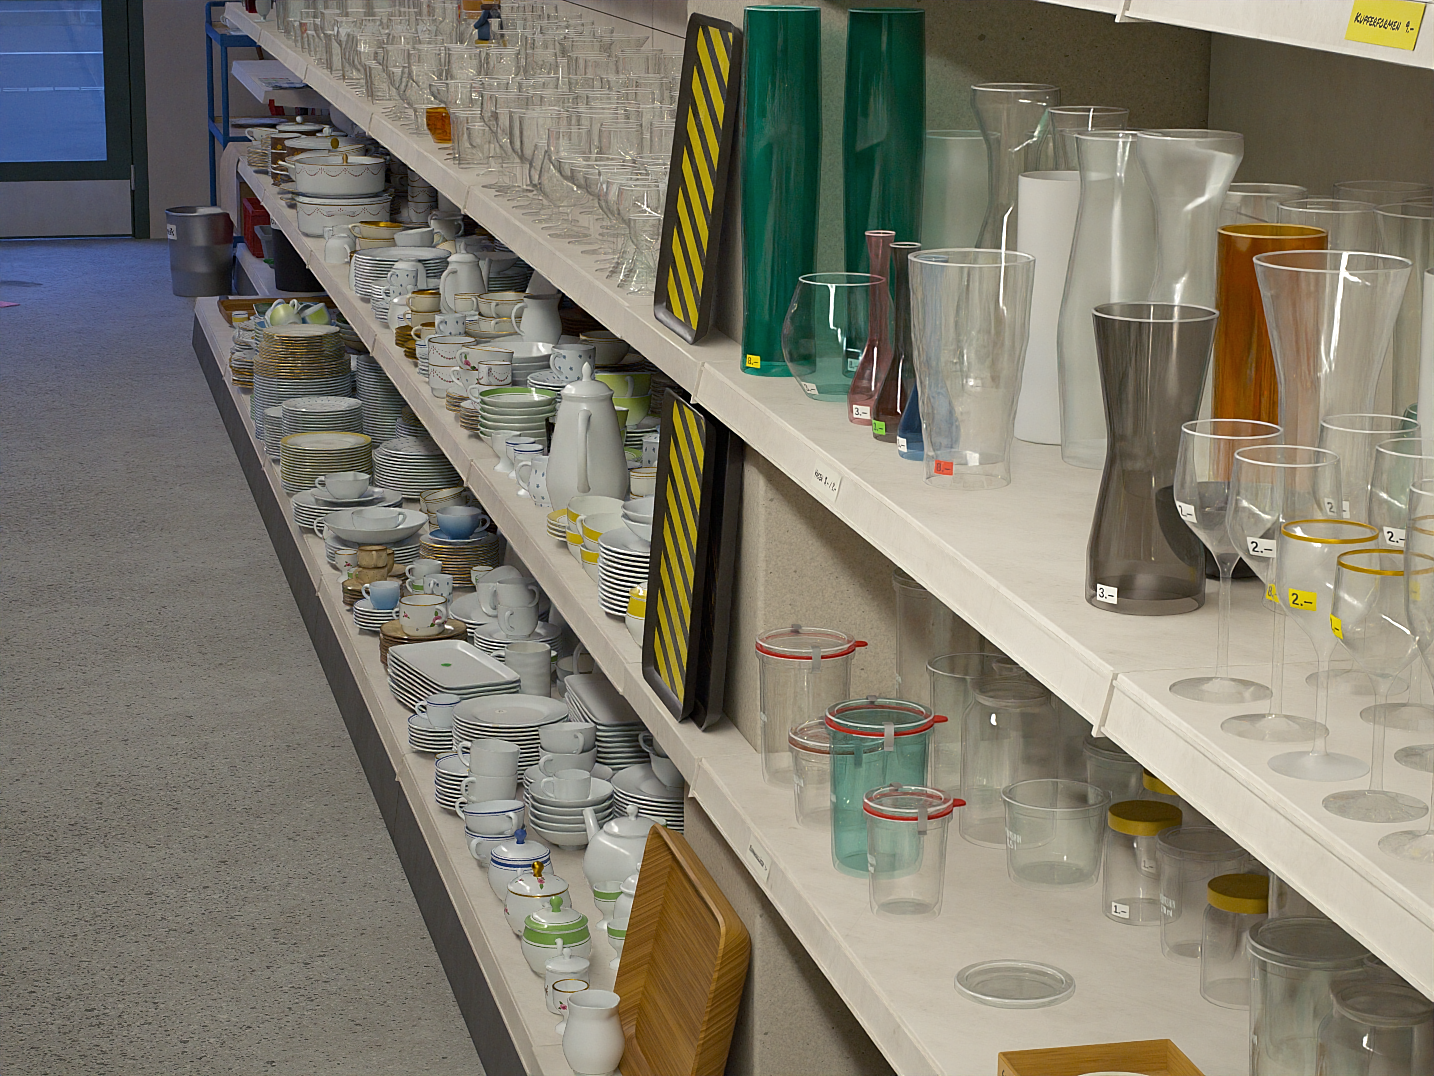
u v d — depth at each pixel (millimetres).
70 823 5474
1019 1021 2802
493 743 4909
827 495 2958
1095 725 2233
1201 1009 2834
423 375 5921
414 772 5229
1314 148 3276
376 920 5003
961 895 3130
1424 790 1958
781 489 3554
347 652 6103
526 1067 4095
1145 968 2934
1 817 5504
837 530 3578
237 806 5575
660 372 5395
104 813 5530
